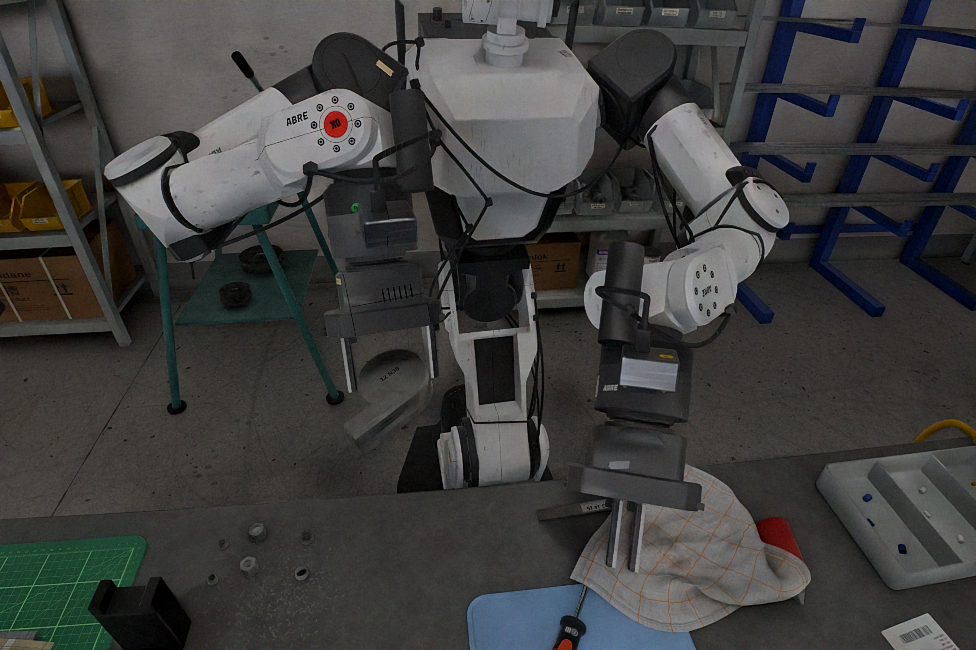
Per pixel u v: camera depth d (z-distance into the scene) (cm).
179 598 56.7
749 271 63.1
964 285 286.3
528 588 58.8
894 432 193.9
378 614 56.1
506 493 69.4
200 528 64.0
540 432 106.2
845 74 242.6
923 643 53.4
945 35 208.3
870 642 53.7
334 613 56.1
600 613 56.4
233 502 165.3
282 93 65.2
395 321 53.8
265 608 56.3
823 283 284.3
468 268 92.2
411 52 75.4
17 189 208.8
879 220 250.3
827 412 202.6
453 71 68.5
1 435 184.5
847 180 267.5
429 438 166.7
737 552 60.6
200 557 60.8
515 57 69.5
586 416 199.5
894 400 208.4
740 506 65.5
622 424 48.1
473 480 102.8
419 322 54.6
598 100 76.7
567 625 53.0
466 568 60.7
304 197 52.7
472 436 103.0
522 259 93.0
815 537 64.2
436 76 67.2
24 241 195.4
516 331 99.5
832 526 65.5
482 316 102.1
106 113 215.7
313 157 48.2
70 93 209.4
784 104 248.1
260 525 63.0
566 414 200.2
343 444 186.1
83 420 192.0
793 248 297.2
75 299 216.9
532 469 104.3
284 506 67.0
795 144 245.9
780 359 229.3
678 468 46.4
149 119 219.4
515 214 82.0
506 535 64.3
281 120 48.0
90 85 208.8
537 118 69.7
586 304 55.4
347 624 55.2
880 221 249.8
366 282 52.6
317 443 186.2
